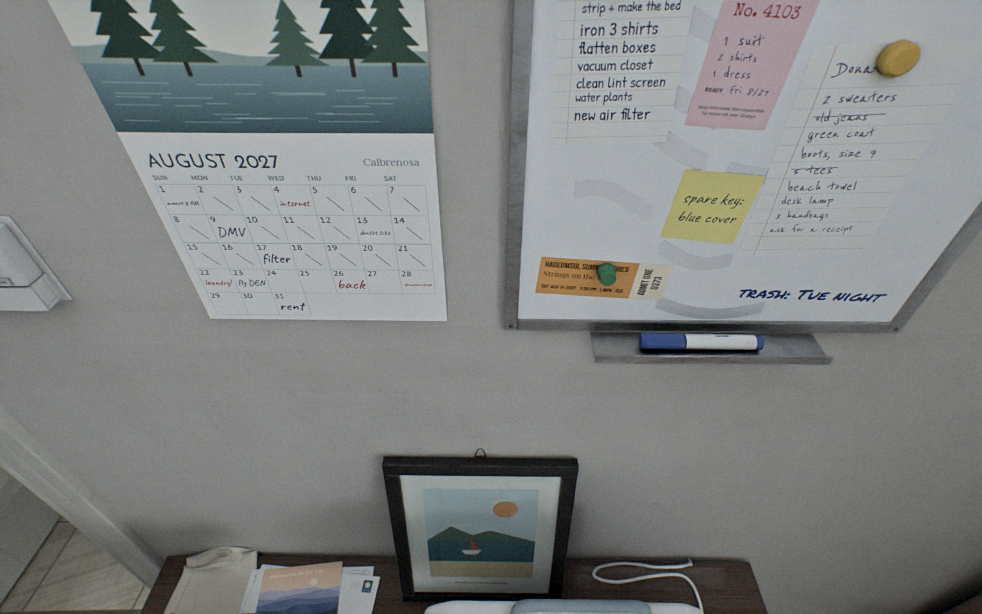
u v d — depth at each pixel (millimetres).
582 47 397
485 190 490
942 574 1078
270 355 650
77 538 1799
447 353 643
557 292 563
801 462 804
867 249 521
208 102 432
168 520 959
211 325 615
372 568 1019
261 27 393
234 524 968
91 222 519
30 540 1730
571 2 376
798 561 1053
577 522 947
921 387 678
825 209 490
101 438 779
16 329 623
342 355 648
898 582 1112
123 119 443
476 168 475
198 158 466
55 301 572
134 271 561
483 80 422
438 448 787
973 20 384
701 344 566
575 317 588
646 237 514
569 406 713
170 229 518
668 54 399
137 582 1692
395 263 544
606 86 416
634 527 959
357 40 399
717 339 566
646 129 439
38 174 484
